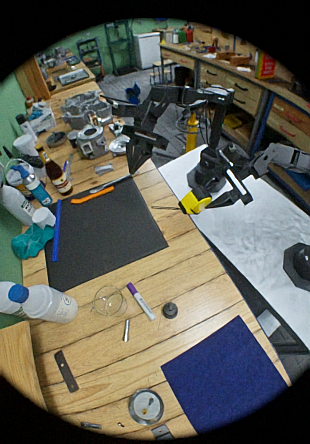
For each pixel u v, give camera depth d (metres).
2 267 0.547
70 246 0.676
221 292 0.542
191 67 2.219
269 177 1.925
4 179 0.746
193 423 0.371
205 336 0.484
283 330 1.167
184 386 0.422
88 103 1.202
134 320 0.526
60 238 0.700
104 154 0.946
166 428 0.367
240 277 0.728
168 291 0.560
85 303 0.564
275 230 0.778
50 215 0.711
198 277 0.573
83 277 0.607
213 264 0.590
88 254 0.651
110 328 0.519
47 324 0.538
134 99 3.020
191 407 0.394
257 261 0.715
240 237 0.779
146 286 0.575
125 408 0.408
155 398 0.415
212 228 0.816
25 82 1.362
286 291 0.640
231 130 2.183
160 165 2.186
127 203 0.758
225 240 0.779
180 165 1.056
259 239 0.764
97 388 0.438
